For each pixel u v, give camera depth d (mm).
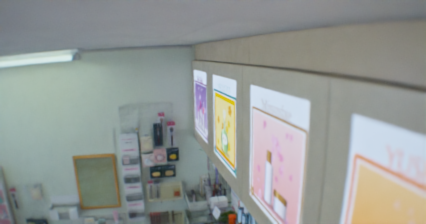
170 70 2426
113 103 2358
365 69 604
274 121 1023
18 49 1204
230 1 396
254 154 1226
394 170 504
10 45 895
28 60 1650
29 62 1653
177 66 2434
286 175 955
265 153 1115
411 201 459
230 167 1575
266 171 1114
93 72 2273
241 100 1324
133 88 2378
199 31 956
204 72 2033
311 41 805
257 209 1208
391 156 512
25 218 2318
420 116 434
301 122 846
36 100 2189
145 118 2446
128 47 2295
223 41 1639
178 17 564
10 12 327
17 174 2241
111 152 2424
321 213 747
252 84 1184
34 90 2171
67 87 2240
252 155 1249
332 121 690
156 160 2477
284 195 974
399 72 508
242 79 1296
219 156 1786
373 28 564
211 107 1877
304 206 835
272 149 1052
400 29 491
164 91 2445
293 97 883
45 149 2275
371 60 582
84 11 406
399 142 491
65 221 2415
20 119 2177
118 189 2476
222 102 1646
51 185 2337
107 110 2356
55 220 2395
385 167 528
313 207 787
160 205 2616
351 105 617
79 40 1052
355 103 603
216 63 1693
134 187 2493
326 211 724
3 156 2183
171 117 2498
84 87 2276
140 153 2487
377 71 568
